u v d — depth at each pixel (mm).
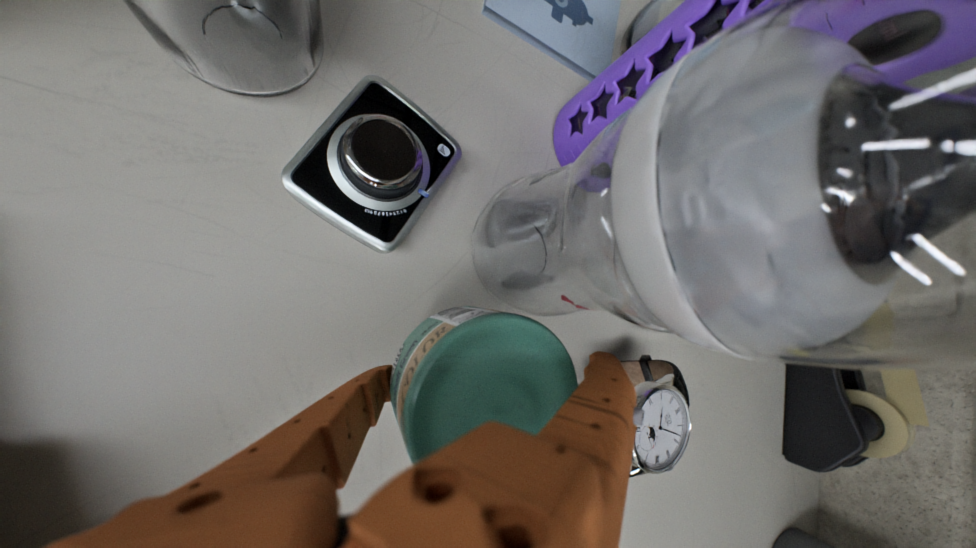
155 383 117
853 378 297
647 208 59
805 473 319
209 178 125
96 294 111
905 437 248
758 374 288
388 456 151
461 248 170
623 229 66
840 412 268
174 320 120
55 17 109
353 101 133
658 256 60
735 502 267
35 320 105
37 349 105
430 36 166
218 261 126
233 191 129
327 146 128
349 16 149
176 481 119
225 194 127
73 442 108
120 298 114
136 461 114
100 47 113
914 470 283
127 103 116
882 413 260
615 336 215
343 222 129
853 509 310
